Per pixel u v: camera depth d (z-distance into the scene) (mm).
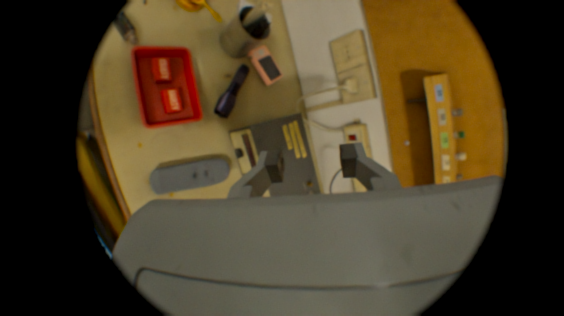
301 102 620
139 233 82
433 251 55
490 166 304
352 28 452
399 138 429
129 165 312
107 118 290
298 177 444
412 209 69
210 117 420
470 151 328
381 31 391
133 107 320
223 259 67
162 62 334
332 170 627
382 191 79
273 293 58
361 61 432
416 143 404
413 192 75
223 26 446
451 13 285
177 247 74
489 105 285
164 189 329
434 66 339
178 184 346
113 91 296
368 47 438
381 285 52
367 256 60
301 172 451
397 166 449
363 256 60
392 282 52
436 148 315
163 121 353
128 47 311
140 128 327
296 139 445
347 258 60
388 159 479
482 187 67
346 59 457
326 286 55
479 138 311
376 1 377
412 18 339
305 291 57
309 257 63
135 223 87
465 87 309
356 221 70
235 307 55
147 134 335
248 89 489
